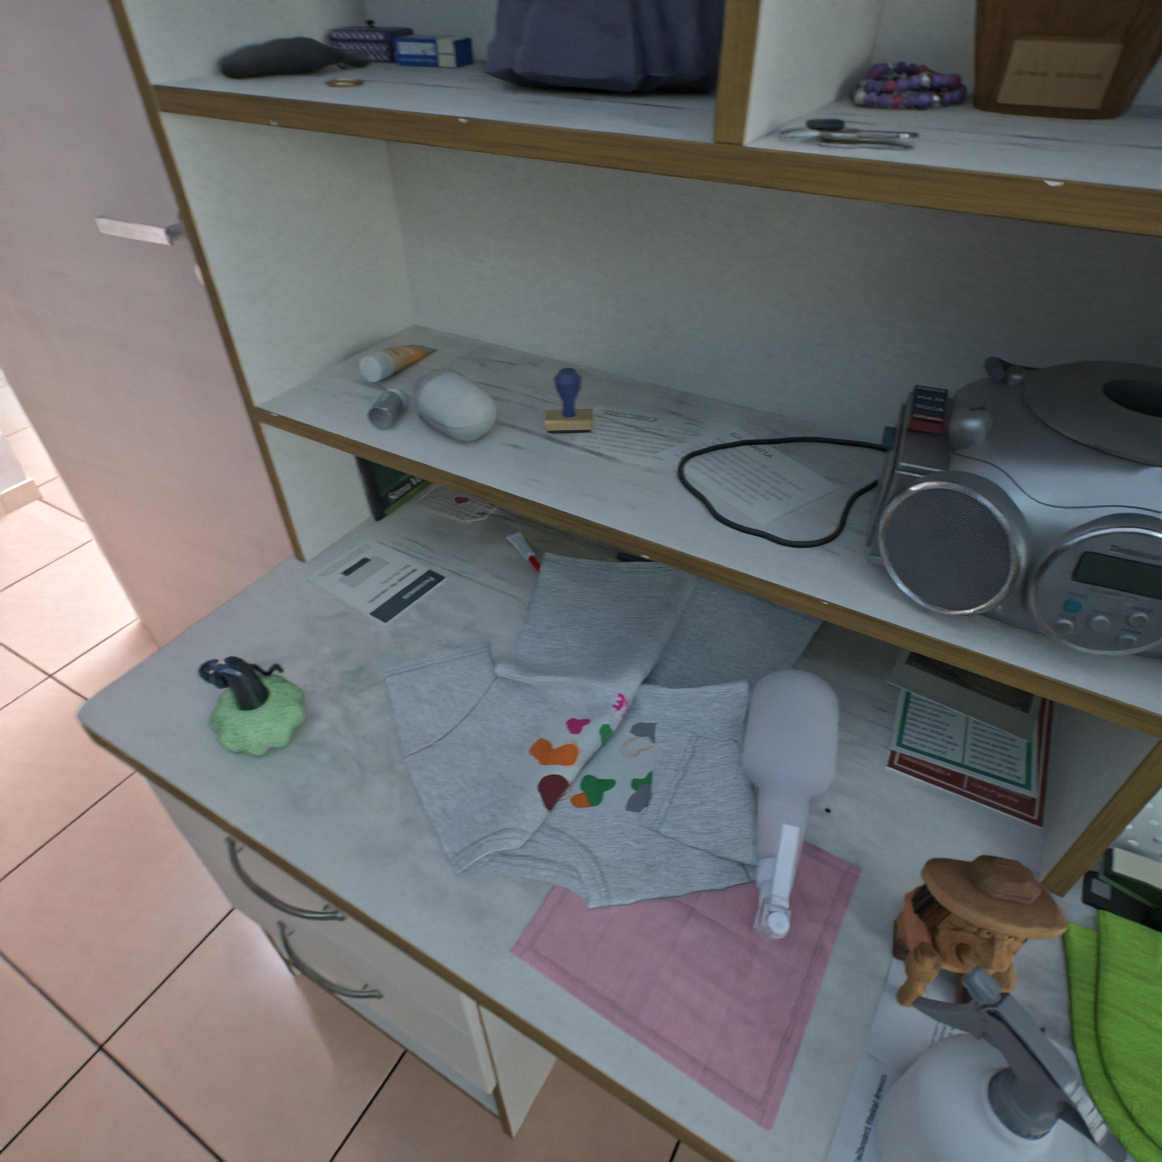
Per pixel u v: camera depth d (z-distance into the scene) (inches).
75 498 66.20
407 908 24.58
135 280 42.26
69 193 40.33
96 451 55.81
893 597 22.73
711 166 17.15
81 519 90.85
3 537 88.04
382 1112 44.37
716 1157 20.00
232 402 45.12
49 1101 44.94
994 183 14.64
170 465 52.48
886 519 21.59
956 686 31.45
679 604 34.74
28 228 43.60
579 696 30.38
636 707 30.79
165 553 60.94
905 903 22.16
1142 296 23.02
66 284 45.23
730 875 25.17
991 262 24.54
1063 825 24.78
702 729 29.89
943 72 22.38
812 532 25.27
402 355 34.65
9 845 57.73
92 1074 45.97
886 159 15.49
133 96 34.57
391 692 31.49
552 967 23.10
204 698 31.52
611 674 30.50
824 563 24.00
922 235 25.11
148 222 39.06
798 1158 19.47
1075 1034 21.50
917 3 21.78
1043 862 25.38
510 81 22.90
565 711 29.89
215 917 53.36
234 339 30.50
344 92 23.06
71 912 53.68
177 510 55.86
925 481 20.32
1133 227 13.95
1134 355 24.00
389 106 20.98
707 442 29.81
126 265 41.83
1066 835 24.11
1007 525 18.86
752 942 23.60
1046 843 25.84
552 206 31.45
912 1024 21.83
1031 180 14.32
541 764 27.81
